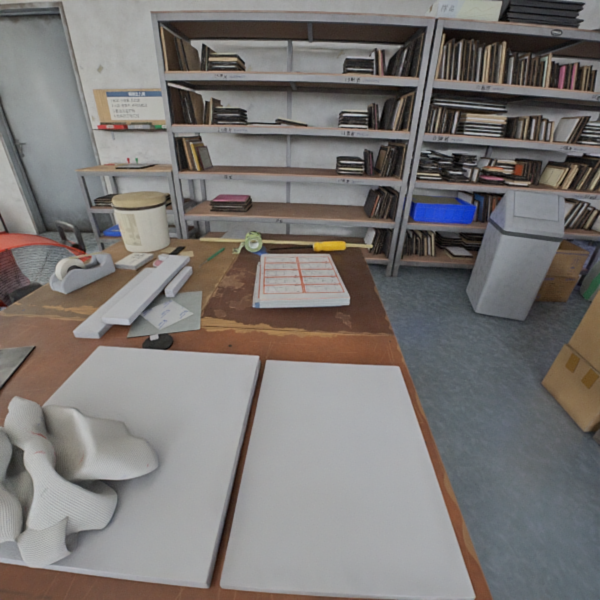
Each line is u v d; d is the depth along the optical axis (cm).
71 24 239.5
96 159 294.1
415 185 221.2
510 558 84.0
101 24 239.3
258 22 191.1
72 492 25.7
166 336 56.0
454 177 219.5
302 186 301.4
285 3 229.5
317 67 250.6
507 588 77.7
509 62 192.3
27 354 49.8
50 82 269.5
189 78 192.9
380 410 41.7
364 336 58.8
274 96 262.9
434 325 195.2
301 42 242.1
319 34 211.7
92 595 23.8
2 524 24.2
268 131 207.6
